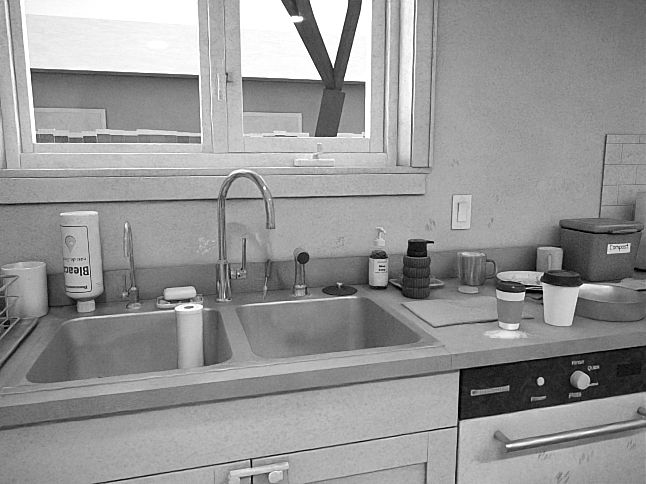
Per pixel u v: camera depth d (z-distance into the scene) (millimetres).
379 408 1042
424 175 1633
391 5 1641
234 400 955
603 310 1251
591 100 1776
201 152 1579
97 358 1306
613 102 1802
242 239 1403
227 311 1331
